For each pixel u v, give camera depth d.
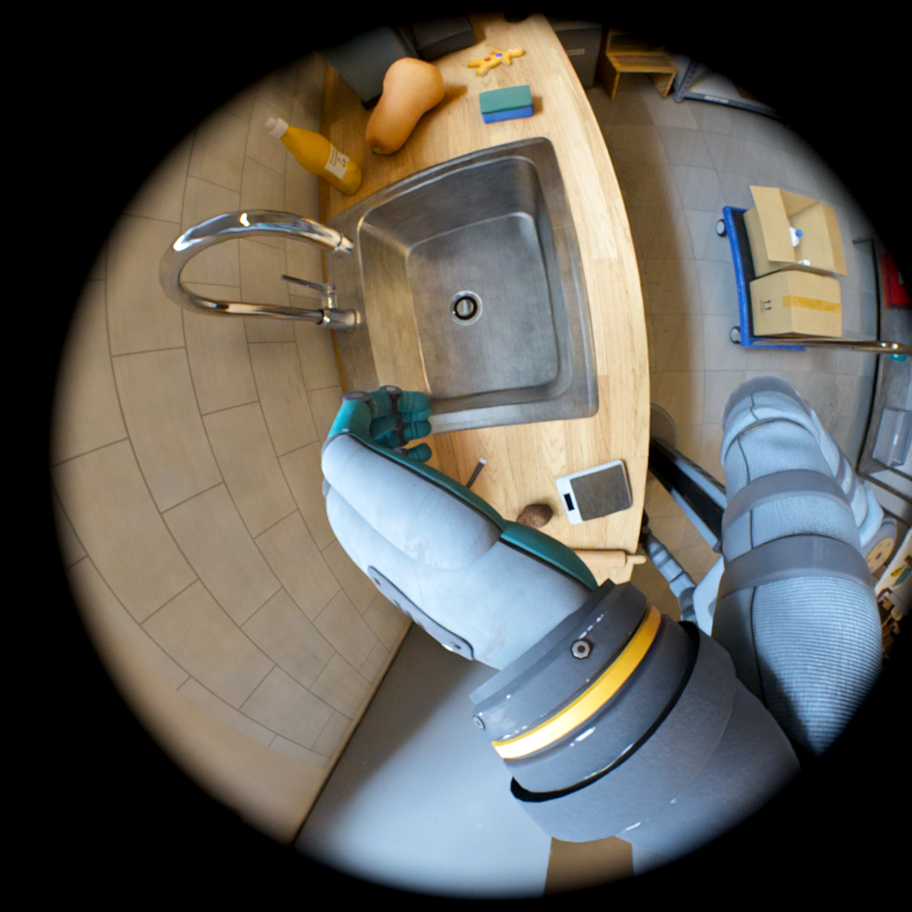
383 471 0.061
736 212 0.542
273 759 0.147
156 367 0.135
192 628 0.143
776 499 0.060
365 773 0.228
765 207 0.368
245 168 0.149
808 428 0.076
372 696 0.410
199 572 0.176
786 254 0.410
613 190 0.245
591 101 0.535
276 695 0.212
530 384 0.559
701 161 0.551
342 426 0.078
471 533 0.052
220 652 0.165
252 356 0.273
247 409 0.272
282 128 0.116
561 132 0.213
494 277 0.485
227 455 0.240
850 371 0.649
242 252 0.213
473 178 0.297
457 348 0.563
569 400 0.390
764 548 0.052
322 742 0.238
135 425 0.117
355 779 0.212
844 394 0.714
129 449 0.110
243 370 0.261
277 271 0.287
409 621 0.629
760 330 0.695
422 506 0.055
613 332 0.337
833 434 0.823
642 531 0.659
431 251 0.484
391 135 0.217
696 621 0.384
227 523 0.230
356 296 0.396
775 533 0.052
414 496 0.056
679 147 0.552
